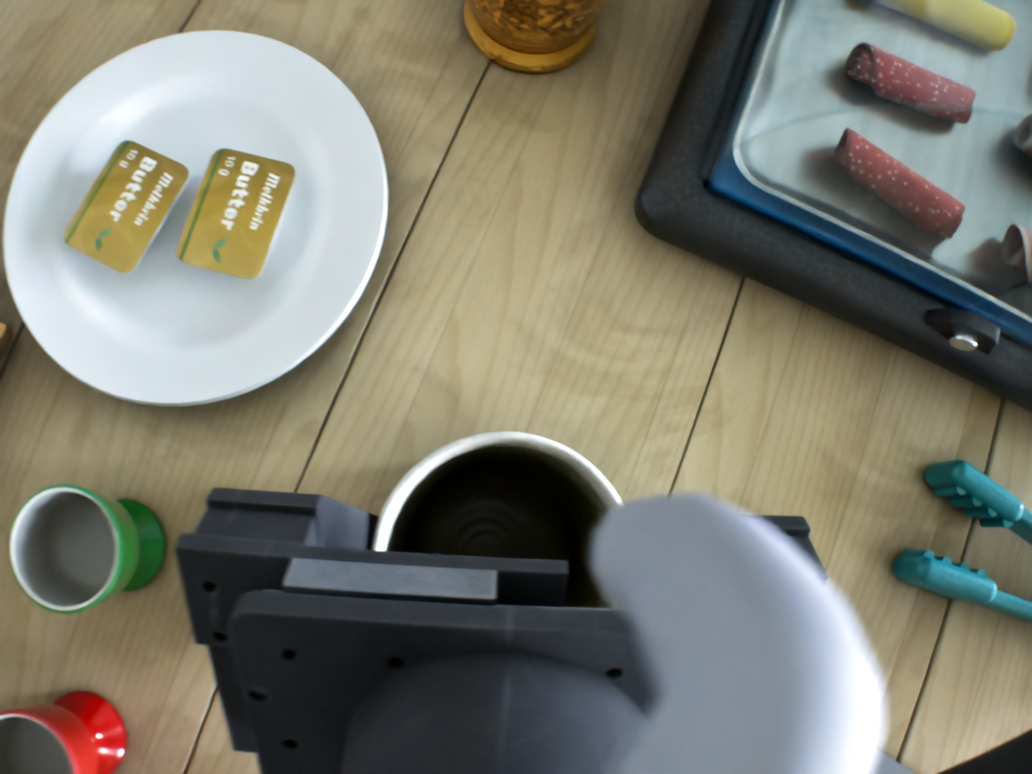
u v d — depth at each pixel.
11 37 0.375
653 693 0.145
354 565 0.150
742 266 0.366
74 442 0.347
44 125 0.351
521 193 0.386
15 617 0.331
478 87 0.397
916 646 0.368
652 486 0.369
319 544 0.173
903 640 0.368
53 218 0.348
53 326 0.338
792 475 0.376
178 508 0.347
